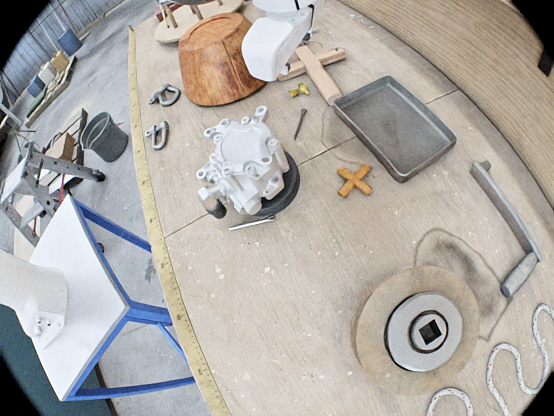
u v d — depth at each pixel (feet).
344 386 1.166
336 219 1.497
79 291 1.559
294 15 1.093
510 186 1.312
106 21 13.370
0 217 7.874
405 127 1.601
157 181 1.873
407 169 1.498
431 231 1.354
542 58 0.733
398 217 1.425
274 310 1.388
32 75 14.805
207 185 1.758
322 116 1.772
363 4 2.057
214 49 1.648
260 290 1.442
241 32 1.664
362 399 1.118
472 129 1.508
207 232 1.633
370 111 1.697
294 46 1.258
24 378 2.281
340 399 1.142
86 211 2.141
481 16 0.994
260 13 2.522
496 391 0.892
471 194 1.366
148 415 3.880
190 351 1.381
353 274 1.371
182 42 1.731
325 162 1.639
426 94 1.681
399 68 1.818
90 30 13.954
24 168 3.564
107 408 3.742
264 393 1.228
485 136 1.468
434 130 1.551
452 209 1.366
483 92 1.420
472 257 1.244
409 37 1.826
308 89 1.892
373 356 0.775
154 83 2.395
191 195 1.758
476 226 1.296
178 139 1.980
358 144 1.638
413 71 1.783
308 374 1.227
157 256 1.645
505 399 0.865
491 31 1.005
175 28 2.512
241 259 1.527
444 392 0.995
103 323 1.430
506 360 0.967
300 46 2.119
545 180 1.168
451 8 1.182
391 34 1.998
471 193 1.368
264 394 1.225
